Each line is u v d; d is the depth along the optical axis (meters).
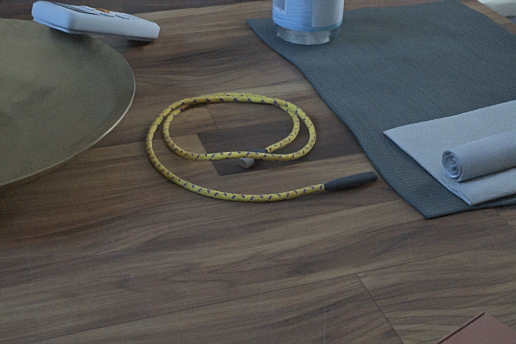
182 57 0.872
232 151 0.710
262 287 0.558
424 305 0.546
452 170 0.669
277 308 0.540
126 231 0.608
